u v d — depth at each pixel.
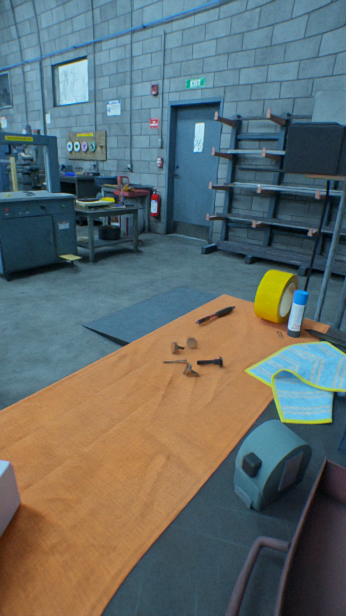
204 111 4.963
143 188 5.642
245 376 0.530
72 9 5.871
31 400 0.455
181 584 0.259
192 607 0.248
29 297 2.970
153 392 0.483
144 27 5.005
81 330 2.433
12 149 7.806
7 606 0.250
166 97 5.132
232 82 4.417
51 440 0.391
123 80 5.569
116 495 0.329
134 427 0.417
